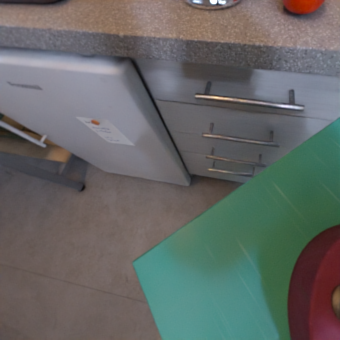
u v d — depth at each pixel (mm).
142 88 394
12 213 1069
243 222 193
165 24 257
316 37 230
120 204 1061
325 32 233
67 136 661
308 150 224
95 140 644
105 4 288
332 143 226
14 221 1049
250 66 261
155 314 164
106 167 993
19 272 937
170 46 256
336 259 136
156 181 1110
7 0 295
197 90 384
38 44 298
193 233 190
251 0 273
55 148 989
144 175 997
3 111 564
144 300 863
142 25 259
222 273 174
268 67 257
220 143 583
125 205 1057
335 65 236
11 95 462
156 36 247
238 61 258
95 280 906
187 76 354
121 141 603
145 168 860
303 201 199
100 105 426
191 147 653
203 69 332
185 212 1024
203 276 174
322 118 390
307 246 175
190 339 155
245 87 352
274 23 246
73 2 295
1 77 398
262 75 320
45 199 1095
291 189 205
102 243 977
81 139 662
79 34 266
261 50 237
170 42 251
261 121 439
